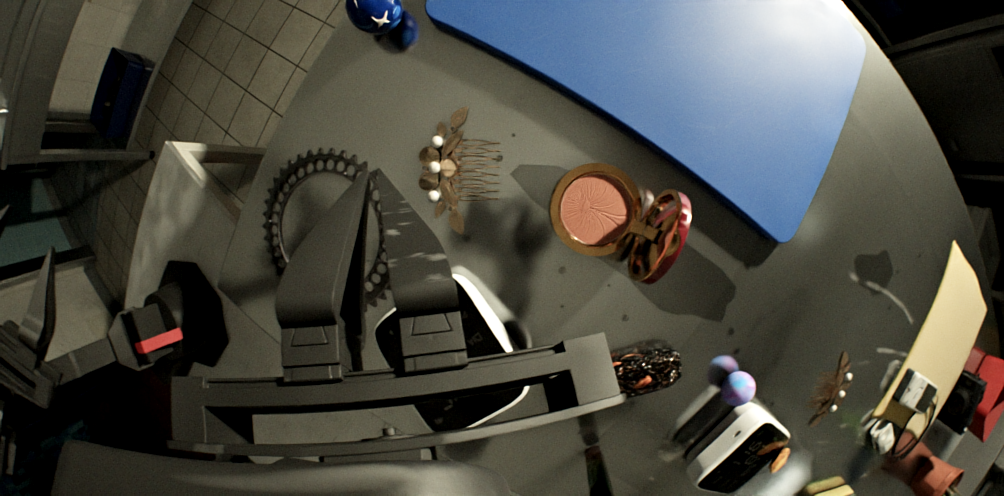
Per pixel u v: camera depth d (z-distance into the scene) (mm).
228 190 1233
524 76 286
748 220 291
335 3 1095
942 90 695
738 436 288
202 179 481
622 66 267
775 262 302
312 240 114
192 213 472
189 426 75
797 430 335
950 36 512
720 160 275
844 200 288
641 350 321
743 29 253
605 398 107
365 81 290
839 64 250
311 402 90
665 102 270
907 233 287
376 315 326
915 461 352
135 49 934
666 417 333
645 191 298
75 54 680
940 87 696
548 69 270
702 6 252
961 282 289
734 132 271
